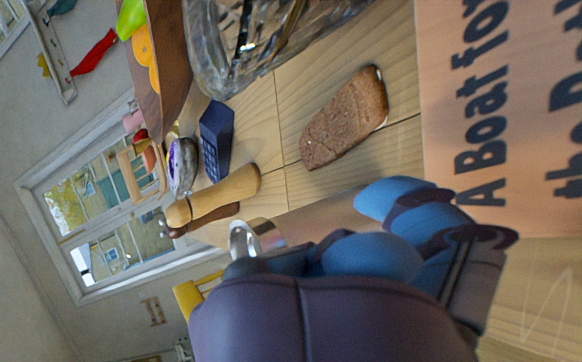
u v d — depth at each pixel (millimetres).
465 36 89
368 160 150
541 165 82
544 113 78
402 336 54
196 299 682
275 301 72
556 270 94
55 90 1802
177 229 400
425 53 101
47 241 2450
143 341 2744
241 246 228
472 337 64
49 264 2597
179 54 273
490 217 98
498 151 90
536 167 83
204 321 96
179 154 447
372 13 123
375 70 129
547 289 98
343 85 145
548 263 95
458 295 70
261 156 262
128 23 313
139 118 768
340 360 60
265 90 220
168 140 673
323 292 66
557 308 97
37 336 2440
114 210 2321
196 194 312
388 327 55
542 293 99
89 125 1834
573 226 80
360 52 135
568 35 70
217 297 90
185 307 685
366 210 114
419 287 77
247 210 339
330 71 155
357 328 58
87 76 1706
